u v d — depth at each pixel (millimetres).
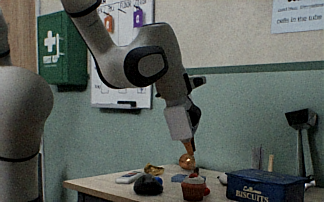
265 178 906
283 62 1232
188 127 866
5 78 531
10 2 2372
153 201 923
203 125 1471
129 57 736
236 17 1329
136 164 1748
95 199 1102
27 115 551
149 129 1669
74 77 1857
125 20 1682
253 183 911
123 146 1796
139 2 1615
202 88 1456
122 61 743
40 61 1968
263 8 1259
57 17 1827
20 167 615
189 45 1478
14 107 536
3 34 592
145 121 1681
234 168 1397
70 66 1829
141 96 1664
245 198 933
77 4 689
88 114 1951
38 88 556
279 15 1223
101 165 1923
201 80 874
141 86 771
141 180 997
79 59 1866
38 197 670
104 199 1073
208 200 956
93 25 776
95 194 1032
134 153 1750
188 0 1459
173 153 1590
